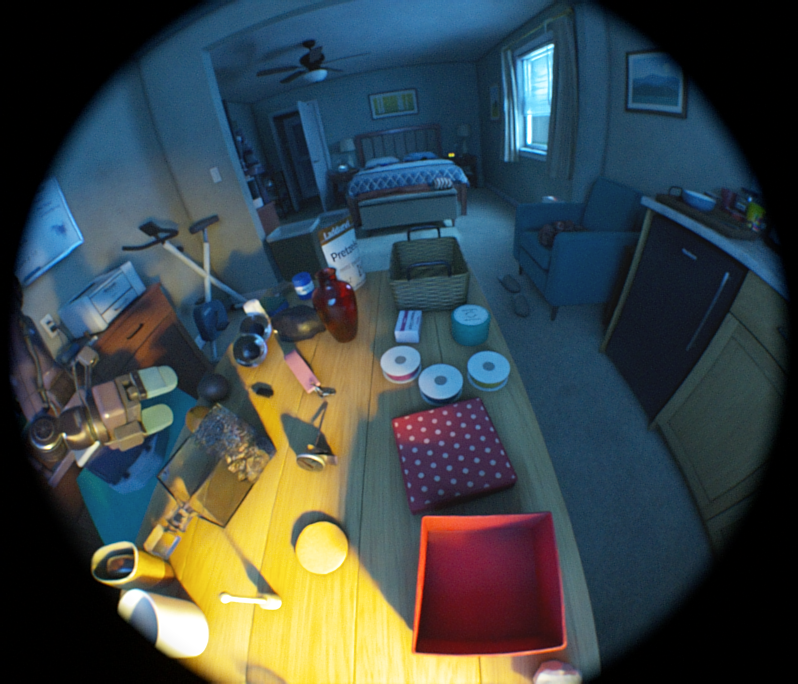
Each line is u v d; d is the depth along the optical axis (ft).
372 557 0.952
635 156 4.233
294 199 17.289
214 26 3.159
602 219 4.879
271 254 7.513
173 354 4.268
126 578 0.583
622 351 3.956
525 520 0.839
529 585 0.765
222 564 0.922
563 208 5.681
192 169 5.409
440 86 12.753
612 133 4.668
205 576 0.868
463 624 0.702
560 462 3.299
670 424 2.761
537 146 8.969
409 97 13.216
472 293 2.299
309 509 1.135
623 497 2.698
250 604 0.792
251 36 4.876
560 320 5.495
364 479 1.232
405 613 0.768
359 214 10.302
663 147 3.382
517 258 6.650
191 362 4.722
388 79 12.499
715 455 1.919
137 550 0.698
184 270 6.137
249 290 7.954
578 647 0.534
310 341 2.103
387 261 8.764
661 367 3.036
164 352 4.054
